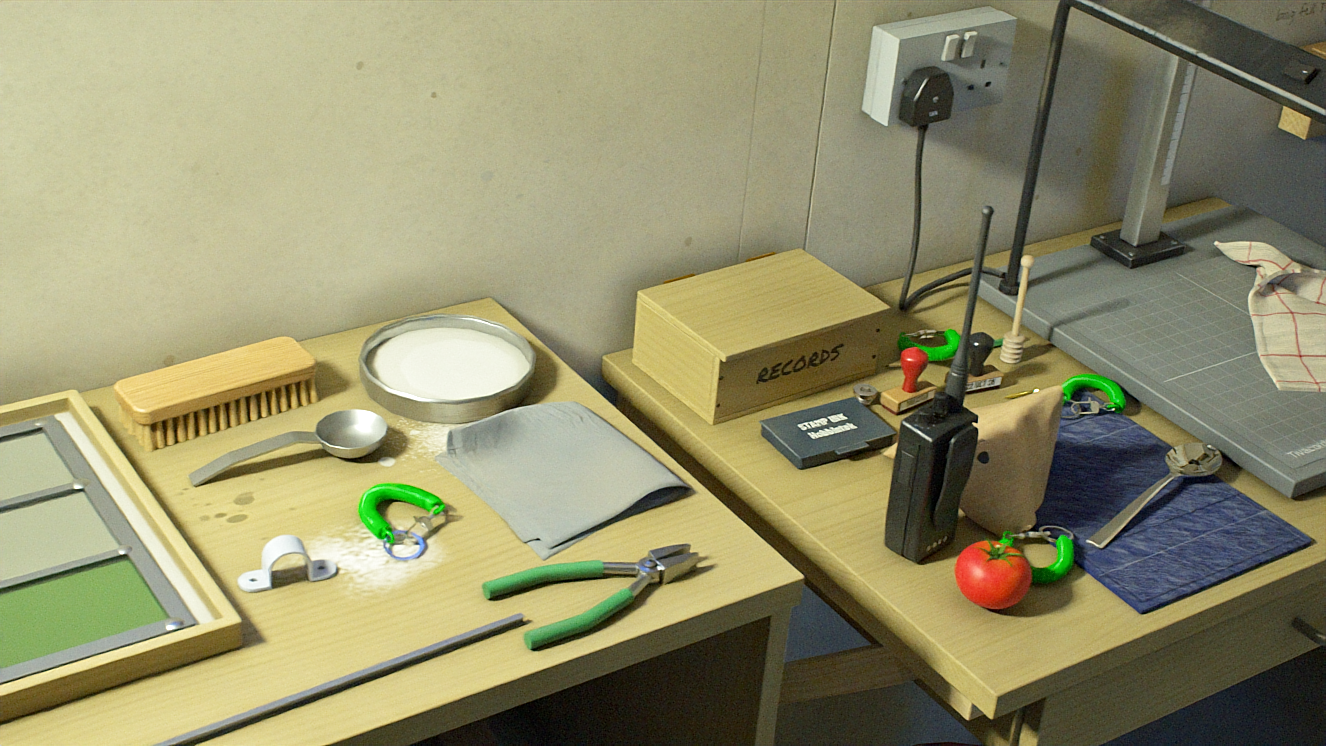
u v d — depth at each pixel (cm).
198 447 143.5
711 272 177.4
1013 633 146.1
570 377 156.4
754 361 167.9
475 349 156.7
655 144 169.8
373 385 149.9
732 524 140.1
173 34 139.5
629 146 168.3
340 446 144.7
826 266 180.2
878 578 150.9
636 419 179.2
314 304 157.5
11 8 131.9
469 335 158.7
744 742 144.2
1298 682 266.0
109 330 148.0
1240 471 168.7
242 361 147.7
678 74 167.5
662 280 178.0
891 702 231.7
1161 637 148.9
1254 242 195.8
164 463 141.3
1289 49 152.0
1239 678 161.5
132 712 117.8
